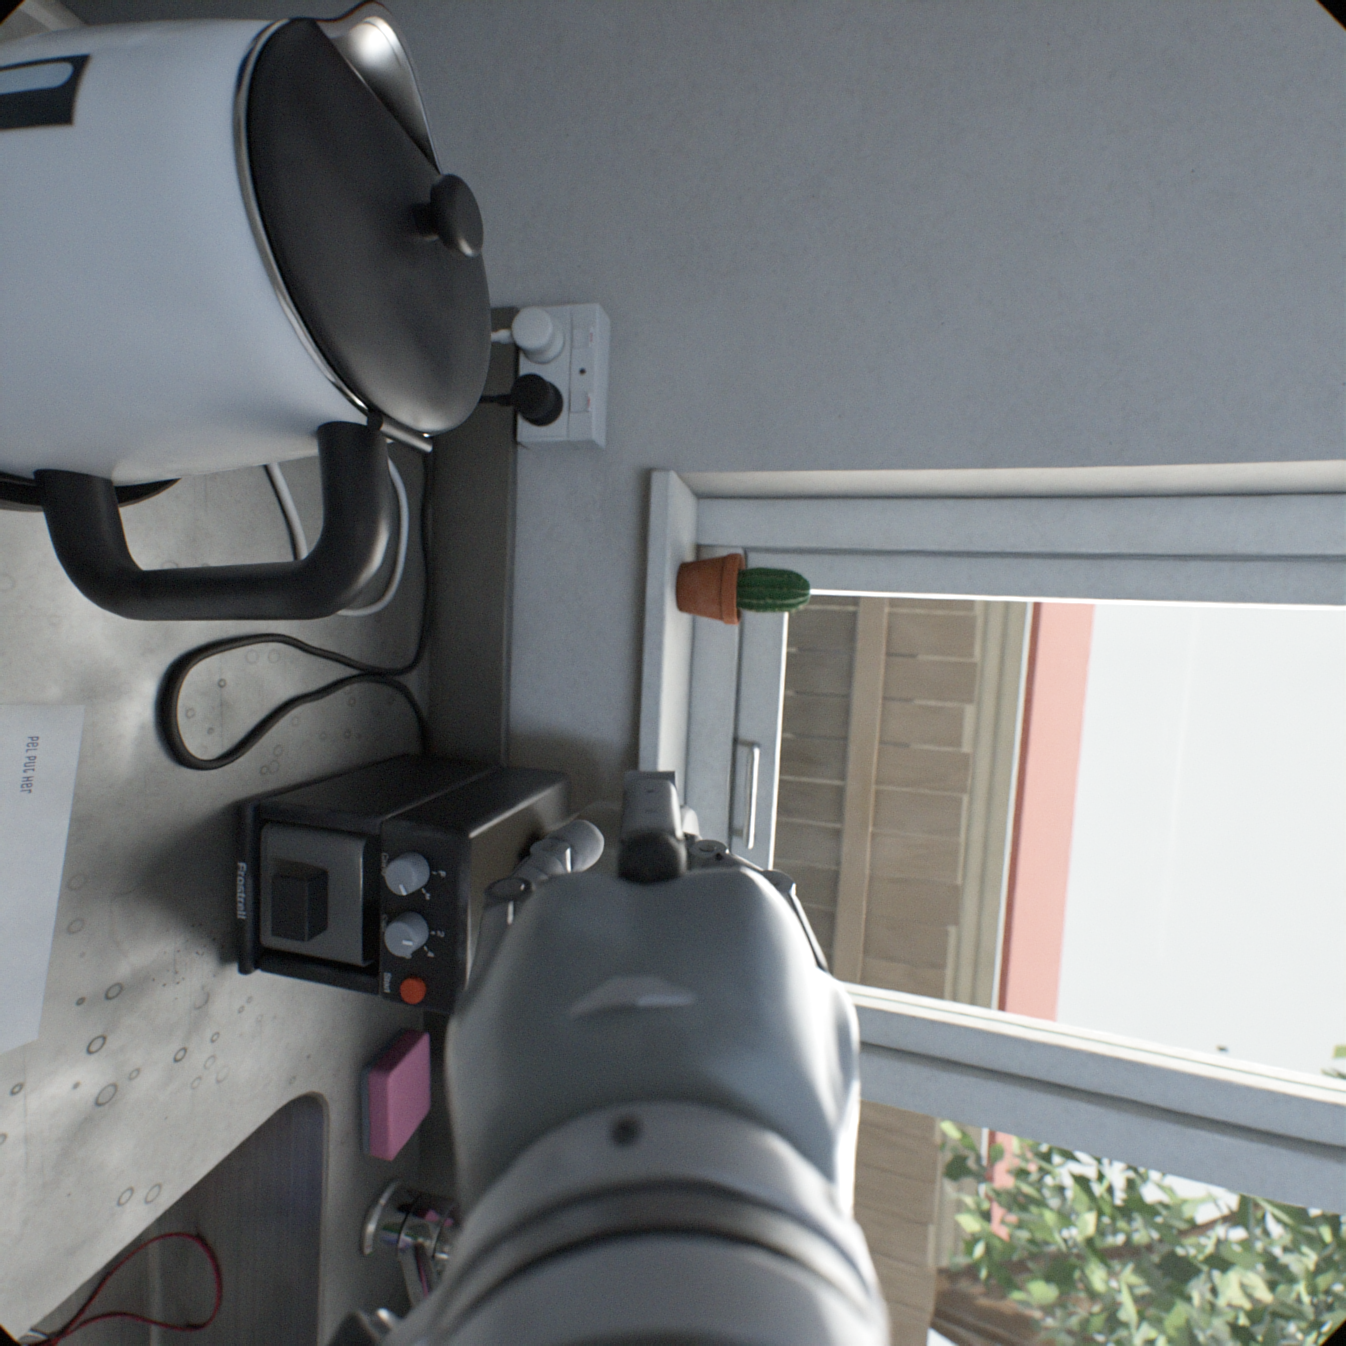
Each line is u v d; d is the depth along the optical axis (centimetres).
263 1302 53.2
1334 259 42.5
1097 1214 384.7
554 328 51.2
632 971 10.5
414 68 22.8
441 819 38.3
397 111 23.5
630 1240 6.9
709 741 65.3
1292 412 43.6
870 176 49.0
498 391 56.2
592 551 56.6
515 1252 7.1
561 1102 8.9
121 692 33.6
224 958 40.7
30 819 30.2
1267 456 44.0
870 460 50.3
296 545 43.6
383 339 20.6
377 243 19.9
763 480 55.5
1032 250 46.7
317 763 47.1
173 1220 54.2
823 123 49.6
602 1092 8.8
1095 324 46.0
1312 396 43.3
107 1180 35.0
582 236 55.0
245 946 40.6
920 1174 210.5
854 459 50.6
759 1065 9.2
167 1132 38.1
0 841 29.2
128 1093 35.7
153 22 18.5
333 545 22.4
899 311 49.1
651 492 52.9
